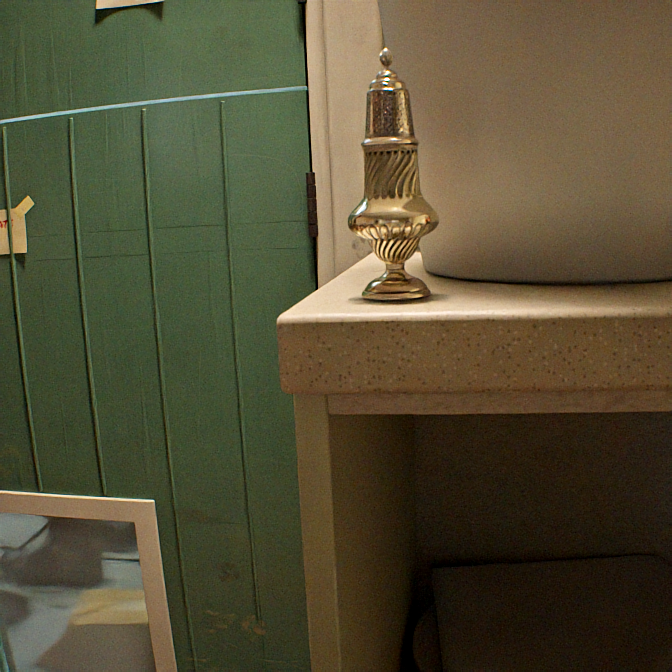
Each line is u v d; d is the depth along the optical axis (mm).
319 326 390
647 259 442
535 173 438
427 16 453
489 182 456
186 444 1062
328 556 445
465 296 426
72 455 1096
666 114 418
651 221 435
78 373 1071
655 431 924
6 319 1076
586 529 960
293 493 1049
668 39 405
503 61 427
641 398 401
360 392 394
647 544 950
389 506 709
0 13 997
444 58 452
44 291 1058
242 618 1099
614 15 399
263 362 1023
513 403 412
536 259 453
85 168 1016
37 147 1022
